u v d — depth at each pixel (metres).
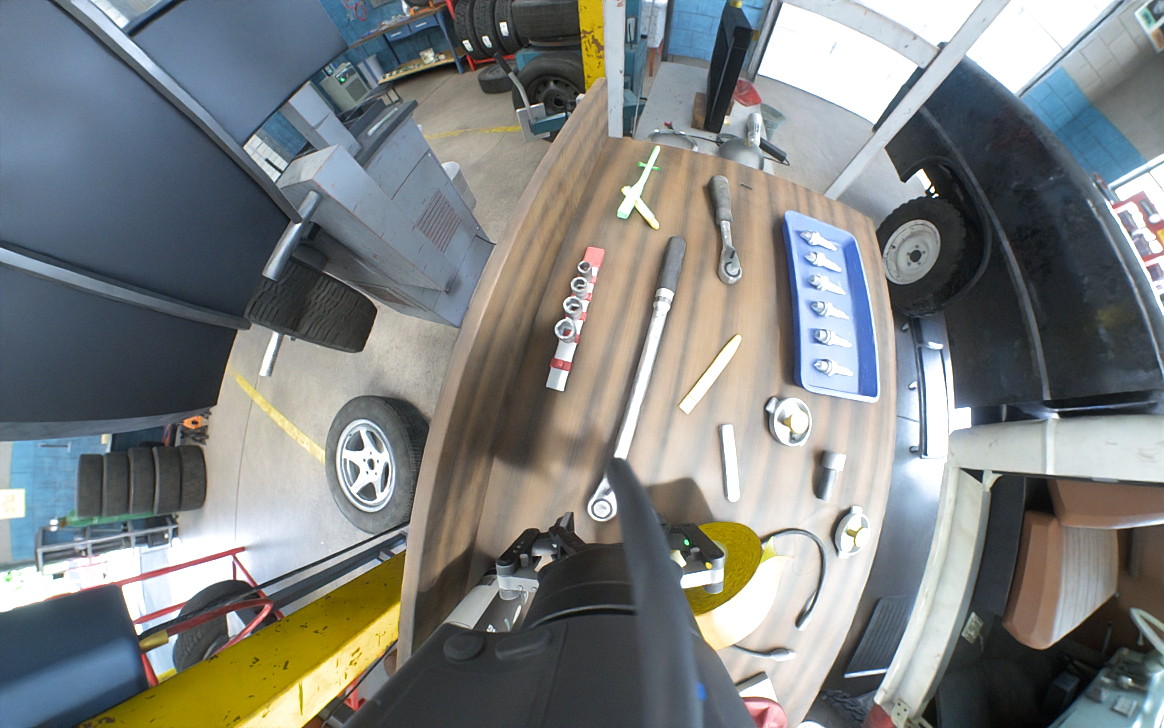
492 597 0.204
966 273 0.592
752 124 0.718
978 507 0.387
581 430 0.299
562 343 0.317
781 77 1.833
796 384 0.295
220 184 0.129
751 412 0.292
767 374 0.301
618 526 0.271
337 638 0.164
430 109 1.979
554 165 0.249
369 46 1.890
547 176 0.243
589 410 0.304
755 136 0.698
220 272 0.175
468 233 1.132
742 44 0.425
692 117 0.755
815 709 0.511
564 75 1.066
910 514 0.890
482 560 0.266
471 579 0.259
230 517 1.049
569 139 0.260
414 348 1.286
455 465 0.208
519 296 0.268
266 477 1.138
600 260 0.339
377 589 0.280
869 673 0.624
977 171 0.400
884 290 0.319
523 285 0.270
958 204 0.719
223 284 0.186
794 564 0.240
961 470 0.500
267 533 1.030
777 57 1.638
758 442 0.283
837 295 0.317
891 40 0.115
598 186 0.382
